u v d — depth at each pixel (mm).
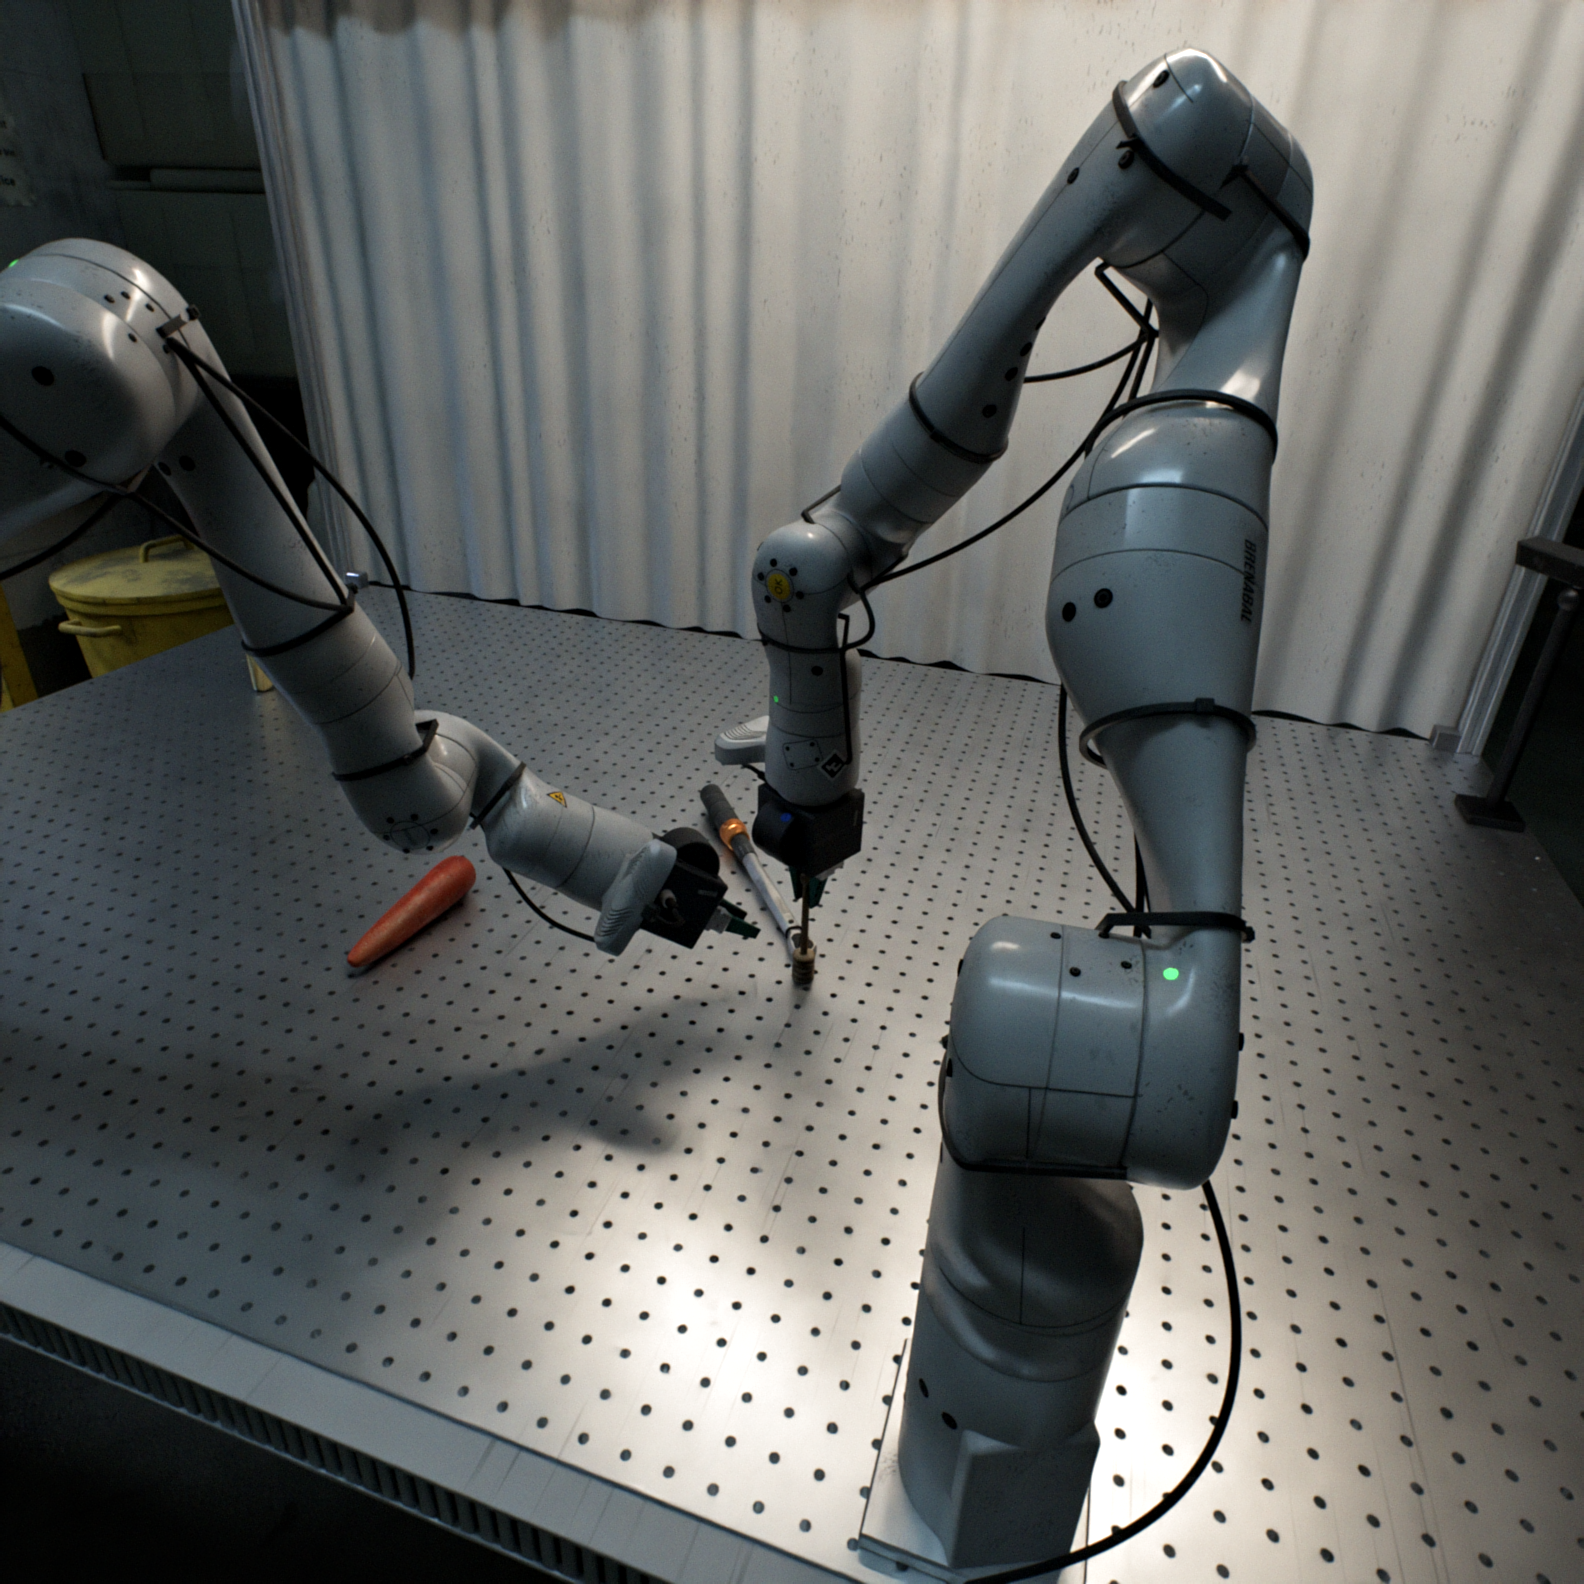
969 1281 417
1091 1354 424
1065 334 1360
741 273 1462
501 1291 618
